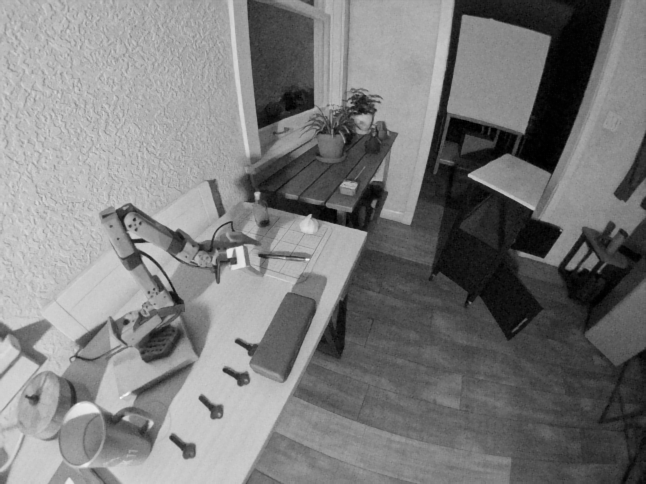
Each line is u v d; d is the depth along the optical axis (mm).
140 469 198
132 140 383
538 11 1626
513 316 947
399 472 663
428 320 1221
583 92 4045
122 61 292
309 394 929
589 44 1786
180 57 405
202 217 630
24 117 175
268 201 852
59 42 175
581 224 1237
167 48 365
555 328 1092
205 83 502
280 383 336
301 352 379
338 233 629
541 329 1103
